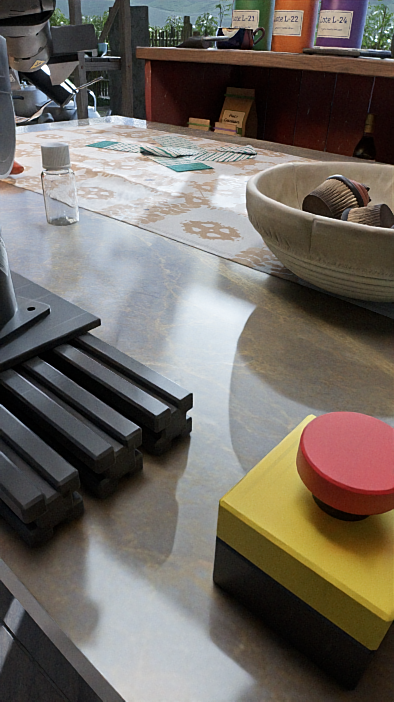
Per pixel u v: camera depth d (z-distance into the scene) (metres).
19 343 0.288
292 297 0.433
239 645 0.181
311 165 0.525
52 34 0.483
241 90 1.663
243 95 1.666
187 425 0.272
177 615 0.190
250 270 0.480
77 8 2.145
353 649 0.155
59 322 0.311
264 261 0.499
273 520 0.167
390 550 0.158
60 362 0.294
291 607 0.170
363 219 0.432
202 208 0.647
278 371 0.335
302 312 0.409
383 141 1.565
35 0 0.357
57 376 0.272
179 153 0.905
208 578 0.204
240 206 0.661
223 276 0.465
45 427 0.247
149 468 0.256
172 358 0.344
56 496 0.209
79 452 0.230
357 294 0.401
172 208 0.643
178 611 0.192
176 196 0.688
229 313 0.403
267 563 0.169
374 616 0.142
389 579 0.149
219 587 0.201
